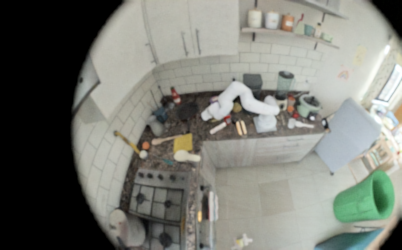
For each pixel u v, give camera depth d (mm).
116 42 245
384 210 609
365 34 693
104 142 423
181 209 543
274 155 1372
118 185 482
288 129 1017
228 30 567
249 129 998
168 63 925
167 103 1115
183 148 837
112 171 458
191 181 690
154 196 579
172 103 1183
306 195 1427
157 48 554
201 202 691
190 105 1157
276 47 948
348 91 1387
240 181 1558
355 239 578
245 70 1116
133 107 728
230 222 1201
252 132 978
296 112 1050
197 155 816
